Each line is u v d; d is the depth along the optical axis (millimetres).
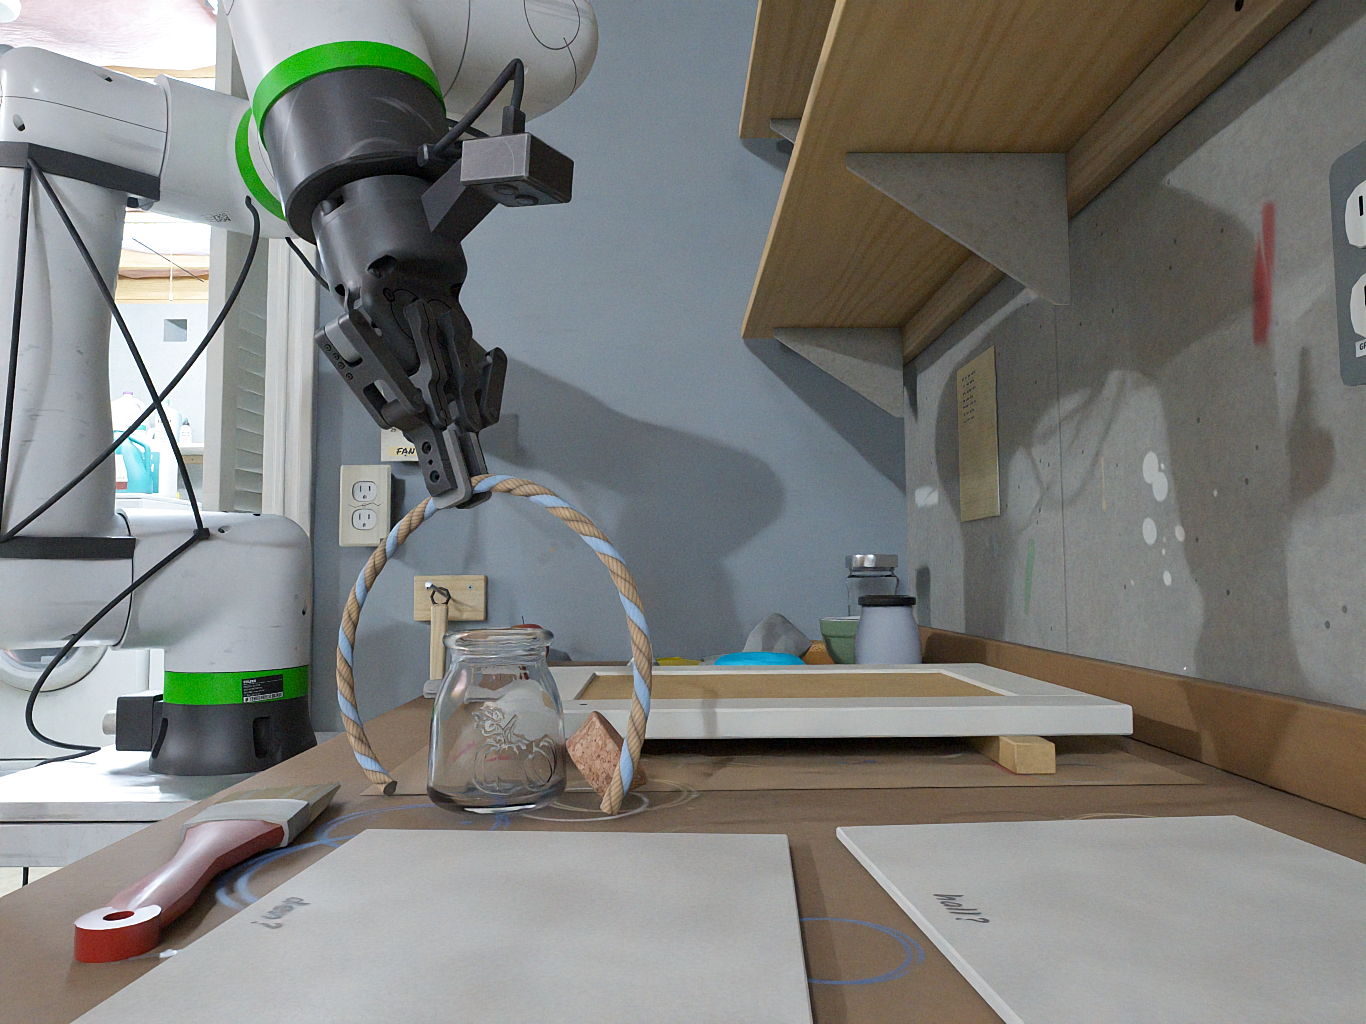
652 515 1389
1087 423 792
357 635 1370
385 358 473
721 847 399
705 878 358
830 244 996
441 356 506
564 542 1384
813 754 630
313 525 1377
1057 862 375
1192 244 632
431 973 274
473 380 525
